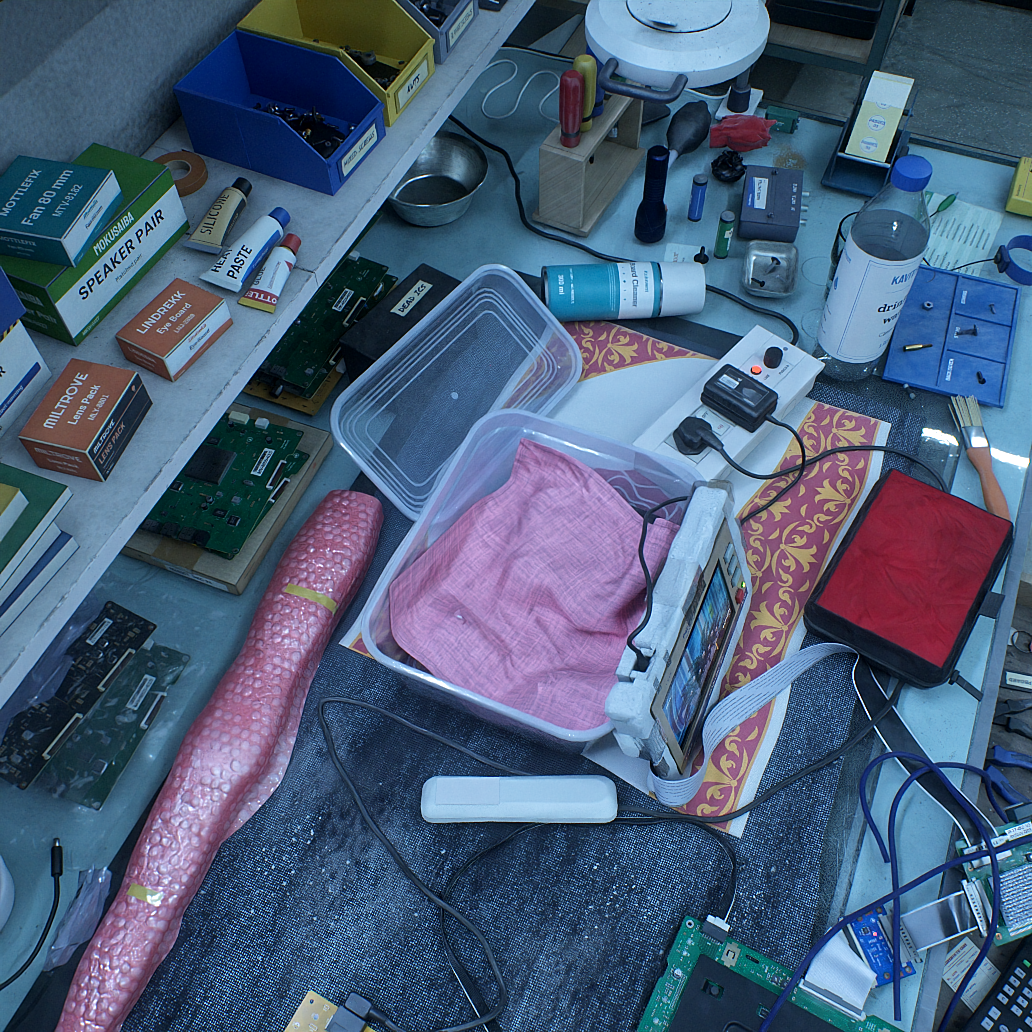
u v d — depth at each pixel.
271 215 0.957
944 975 0.919
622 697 0.816
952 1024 0.897
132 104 1.012
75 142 0.960
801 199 1.326
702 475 1.064
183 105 0.996
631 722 0.813
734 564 0.949
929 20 2.982
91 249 0.873
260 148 0.995
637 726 0.816
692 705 0.914
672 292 1.205
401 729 0.966
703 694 0.936
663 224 1.313
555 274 1.202
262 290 0.920
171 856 0.873
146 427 0.848
